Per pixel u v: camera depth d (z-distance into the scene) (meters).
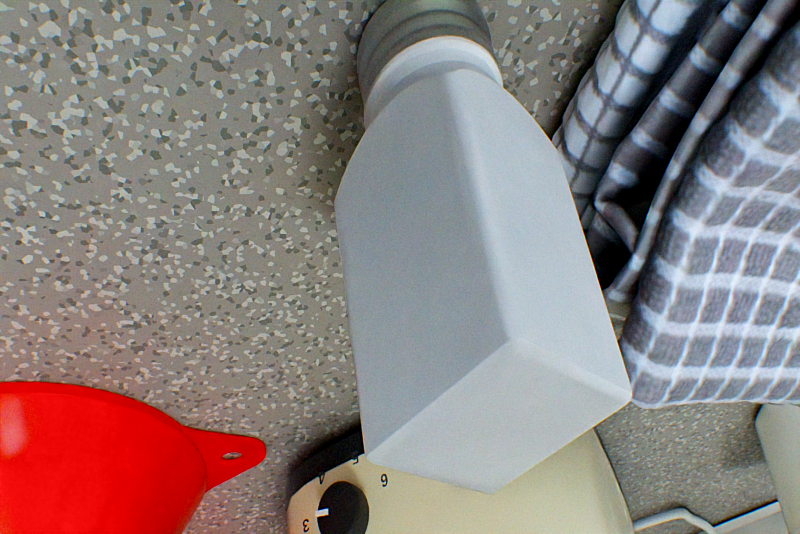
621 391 0.158
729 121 0.176
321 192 0.245
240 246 0.256
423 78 0.170
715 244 0.194
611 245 0.224
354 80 0.215
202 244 0.252
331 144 0.231
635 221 0.212
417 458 0.159
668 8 0.190
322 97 0.217
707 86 0.188
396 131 0.174
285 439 0.362
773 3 0.163
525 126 0.181
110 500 0.302
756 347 0.215
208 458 0.353
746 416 0.460
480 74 0.174
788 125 0.166
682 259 0.191
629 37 0.201
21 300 0.253
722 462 0.511
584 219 0.244
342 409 0.352
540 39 0.218
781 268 0.205
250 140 0.223
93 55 0.193
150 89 0.203
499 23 0.211
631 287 0.207
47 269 0.245
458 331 0.144
